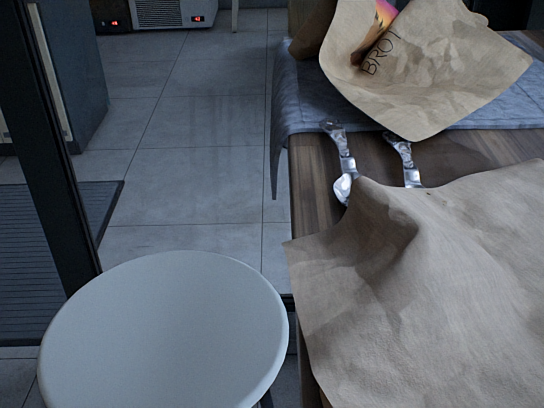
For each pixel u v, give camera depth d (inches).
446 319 10.17
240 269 29.69
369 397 9.29
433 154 17.11
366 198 12.44
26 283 66.73
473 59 21.78
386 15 21.85
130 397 23.05
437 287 10.53
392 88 20.59
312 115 19.29
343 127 17.97
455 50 21.72
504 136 17.97
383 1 22.10
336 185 15.22
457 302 10.48
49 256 71.14
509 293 11.44
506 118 18.74
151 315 27.15
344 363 9.68
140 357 24.92
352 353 9.77
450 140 17.82
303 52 23.72
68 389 23.45
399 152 16.29
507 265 12.45
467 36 22.20
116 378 23.93
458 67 21.70
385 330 9.95
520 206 13.98
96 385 23.61
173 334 26.05
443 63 21.65
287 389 52.91
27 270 68.89
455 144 17.62
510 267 12.40
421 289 10.42
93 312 27.36
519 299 11.50
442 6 22.63
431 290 10.45
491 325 10.47
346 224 13.24
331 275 12.00
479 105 19.46
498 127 18.39
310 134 18.56
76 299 28.12
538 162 15.57
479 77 21.59
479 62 21.78
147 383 23.66
